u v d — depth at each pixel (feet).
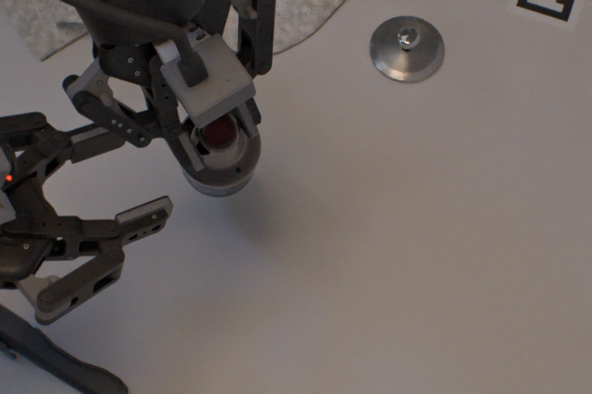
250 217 2.882
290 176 2.926
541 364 2.717
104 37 1.809
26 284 1.950
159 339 2.757
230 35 3.037
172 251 2.849
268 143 2.965
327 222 2.873
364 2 3.135
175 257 2.842
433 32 3.067
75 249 2.042
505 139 2.959
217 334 2.760
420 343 2.743
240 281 2.814
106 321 2.778
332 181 2.919
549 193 2.895
